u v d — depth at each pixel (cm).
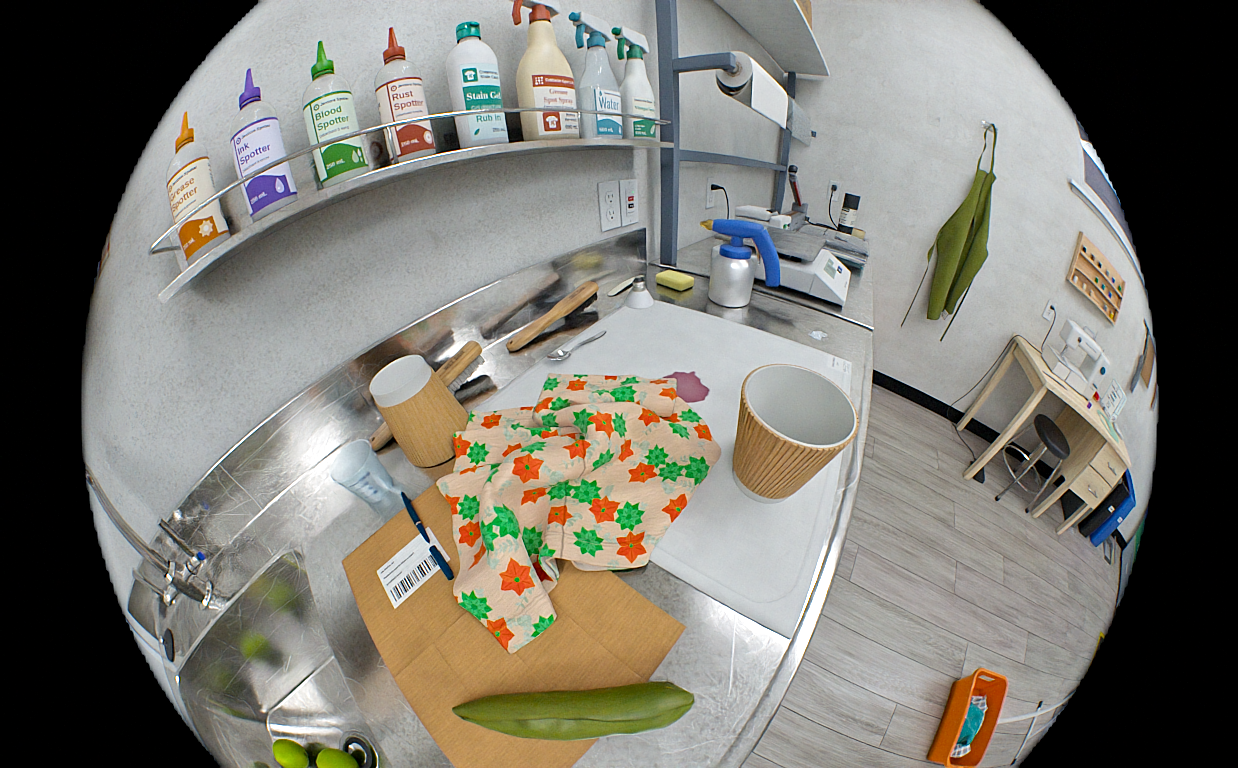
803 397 26.5
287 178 15.4
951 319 111.5
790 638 18.2
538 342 52.2
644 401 35.3
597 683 17.1
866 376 40.7
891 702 52.0
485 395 42.4
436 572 23.4
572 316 57.2
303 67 10.8
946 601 70.4
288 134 15.1
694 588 22.5
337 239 26.9
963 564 78.2
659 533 24.7
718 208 102.7
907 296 128.2
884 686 57.2
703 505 28.0
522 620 19.7
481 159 33.0
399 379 28.4
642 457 31.9
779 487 23.9
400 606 20.6
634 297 58.6
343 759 15.1
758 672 16.9
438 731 13.3
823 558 22.7
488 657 18.3
